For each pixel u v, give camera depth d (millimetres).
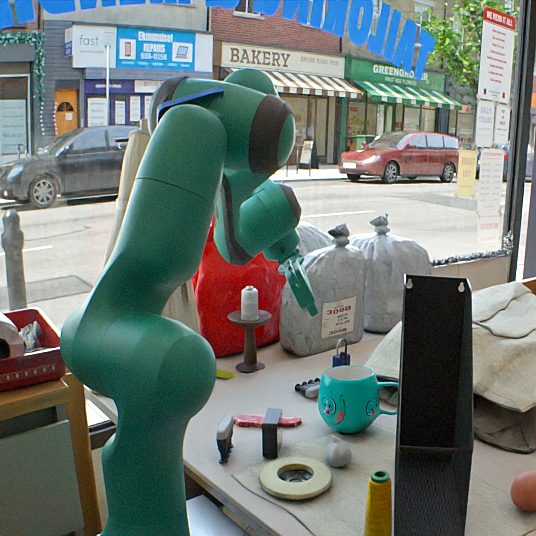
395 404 1414
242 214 1194
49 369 939
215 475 1087
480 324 1395
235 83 897
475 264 2671
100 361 715
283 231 1236
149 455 748
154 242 718
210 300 1642
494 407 1326
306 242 2015
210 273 1636
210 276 1635
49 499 957
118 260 725
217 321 1656
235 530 1043
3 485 889
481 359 1309
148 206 717
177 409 700
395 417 1366
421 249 2021
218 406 1347
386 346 1461
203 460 1130
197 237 755
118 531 784
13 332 915
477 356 1314
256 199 1209
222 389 1432
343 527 978
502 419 1309
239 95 815
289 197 1218
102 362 713
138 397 695
